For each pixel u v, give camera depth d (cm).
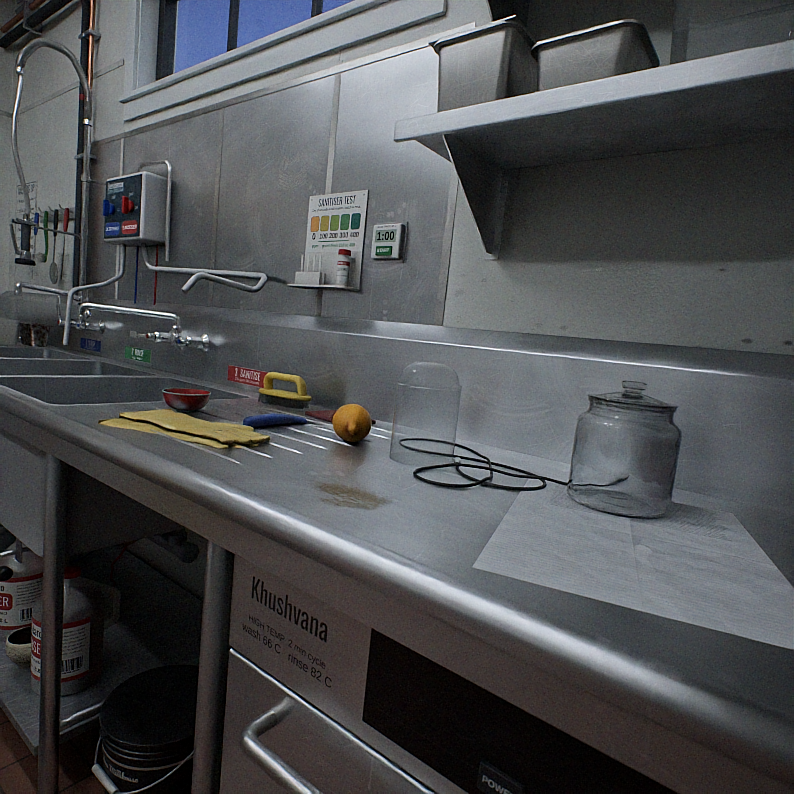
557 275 107.0
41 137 264.5
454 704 48.5
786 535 69.9
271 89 157.7
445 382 117.8
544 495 77.2
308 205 149.9
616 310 100.3
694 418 88.3
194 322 177.3
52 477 103.8
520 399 107.1
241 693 68.5
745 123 80.3
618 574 51.5
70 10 240.3
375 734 54.6
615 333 100.5
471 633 41.5
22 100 278.5
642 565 54.4
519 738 44.6
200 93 178.0
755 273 86.9
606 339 101.5
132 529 123.0
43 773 111.1
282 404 136.7
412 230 128.3
